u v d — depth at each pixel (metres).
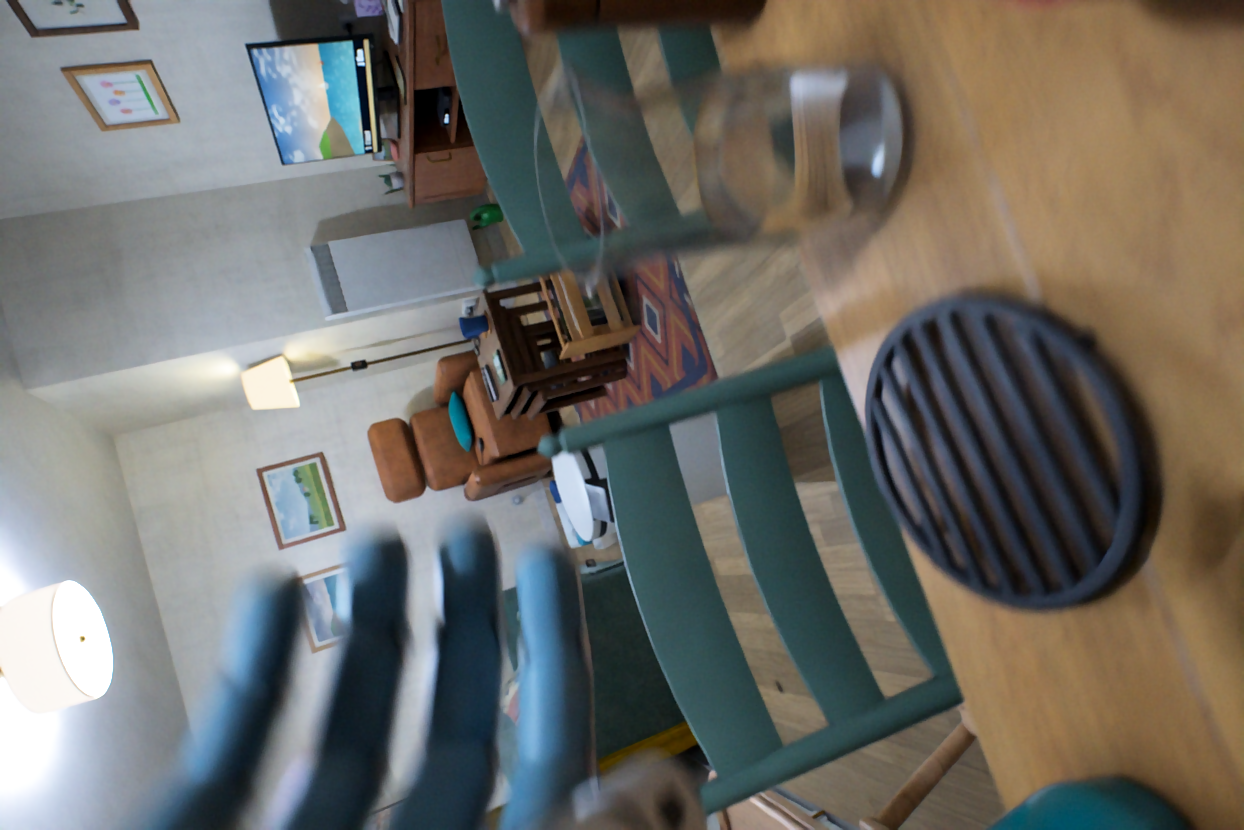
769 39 0.488
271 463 4.768
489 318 2.838
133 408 4.194
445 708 0.149
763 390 0.724
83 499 3.805
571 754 0.141
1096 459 0.337
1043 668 0.419
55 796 2.736
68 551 3.454
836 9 0.426
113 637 3.663
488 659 0.155
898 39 0.391
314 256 3.992
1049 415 0.369
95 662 2.735
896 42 0.393
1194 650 0.333
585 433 0.684
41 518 3.286
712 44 0.846
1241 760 0.327
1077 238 0.330
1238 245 0.274
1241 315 0.279
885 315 0.458
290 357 4.224
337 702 0.143
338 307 3.976
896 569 0.735
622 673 3.209
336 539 4.791
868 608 1.888
